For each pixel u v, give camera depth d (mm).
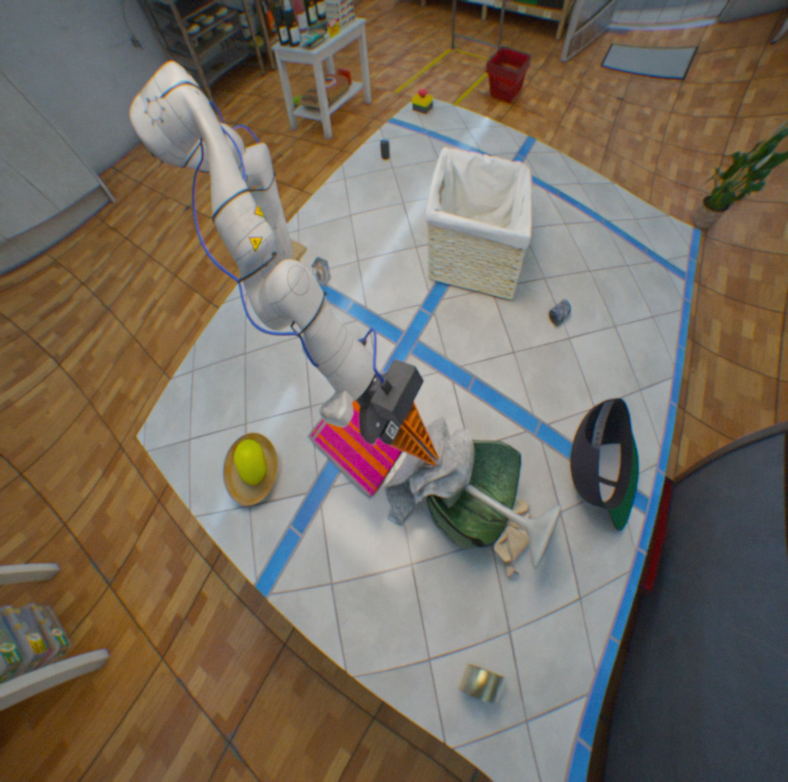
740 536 973
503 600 750
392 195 1239
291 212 2429
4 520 1696
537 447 878
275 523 843
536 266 1091
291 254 1132
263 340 1039
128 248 2512
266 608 1500
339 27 2343
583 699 644
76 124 2793
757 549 919
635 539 765
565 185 1249
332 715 1311
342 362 606
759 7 3259
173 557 1586
